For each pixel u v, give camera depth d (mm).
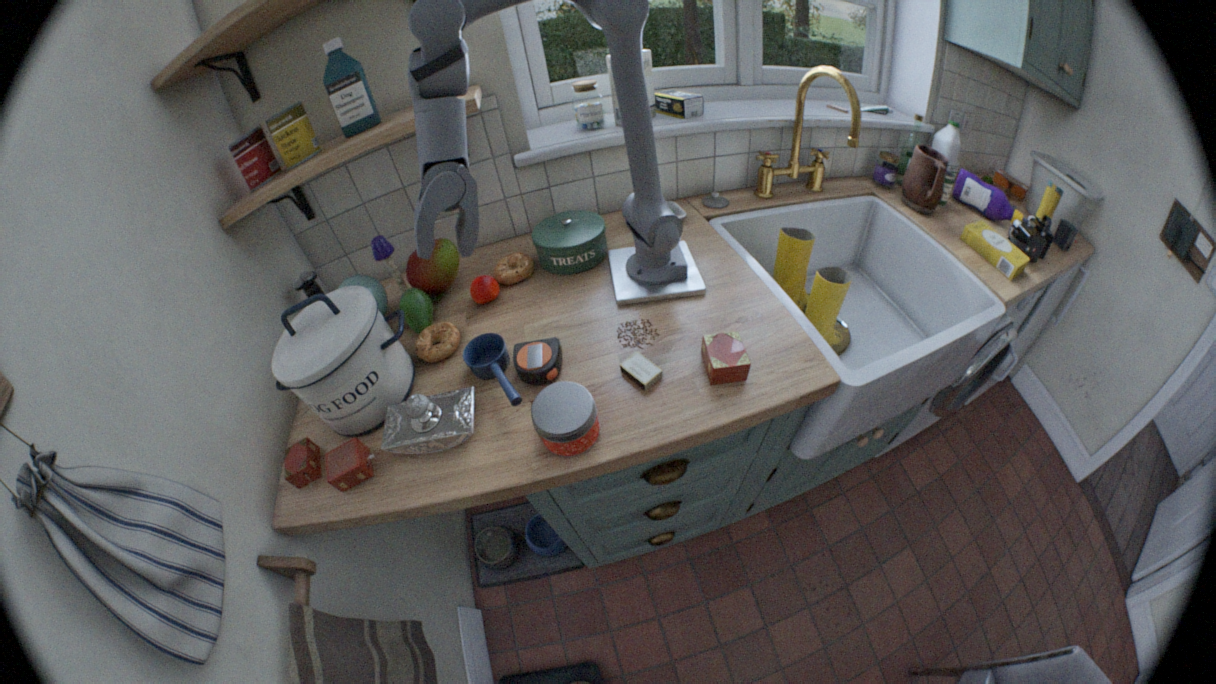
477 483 475
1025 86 646
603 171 808
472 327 682
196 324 385
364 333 479
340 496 477
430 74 334
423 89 348
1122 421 527
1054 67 339
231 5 287
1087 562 529
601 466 482
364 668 404
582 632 1026
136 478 192
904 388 587
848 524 1099
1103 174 443
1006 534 837
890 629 809
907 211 790
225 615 276
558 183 805
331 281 811
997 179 926
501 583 1158
